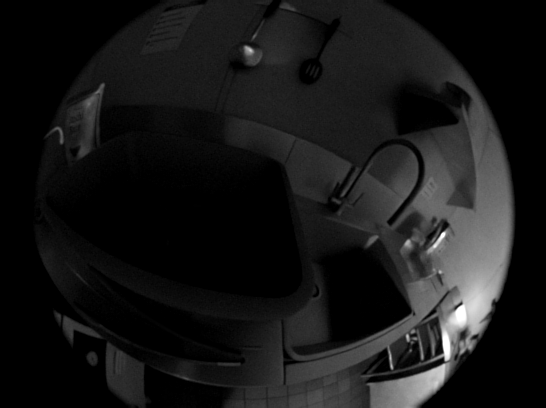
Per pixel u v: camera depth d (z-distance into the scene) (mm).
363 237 654
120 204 209
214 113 400
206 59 270
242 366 136
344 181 582
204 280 235
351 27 155
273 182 364
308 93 376
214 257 245
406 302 370
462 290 391
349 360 180
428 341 370
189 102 370
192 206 288
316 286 656
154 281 88
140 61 178
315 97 384
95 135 186
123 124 337
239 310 102
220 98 378
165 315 162
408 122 363
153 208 218
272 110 419
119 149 242
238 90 366
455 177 449
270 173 400
